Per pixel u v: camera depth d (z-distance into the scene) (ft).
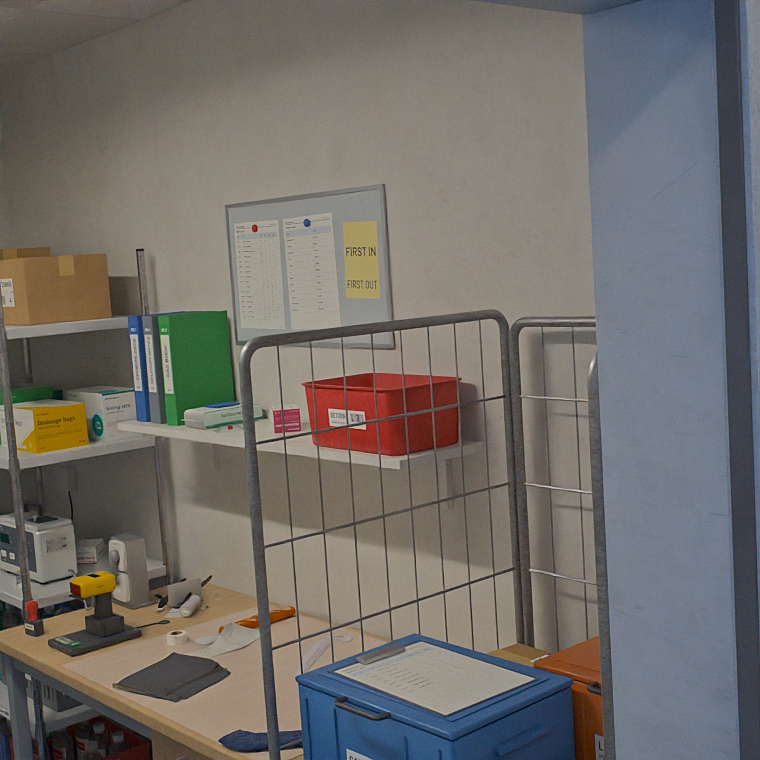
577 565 8.208
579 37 7.652
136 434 12.115
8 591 11.617
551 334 8.135
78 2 10.706
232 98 10.659
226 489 11.522
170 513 12.406
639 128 4.281
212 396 10.972
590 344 7.887
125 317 11.814
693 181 4.137
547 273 8.096
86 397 12.088
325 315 9.978
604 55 4.359
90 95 12.628
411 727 6.188
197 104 11.099
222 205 10.985
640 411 4.430
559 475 8.234
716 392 4.169
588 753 6.661
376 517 7.481
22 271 11.319
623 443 4.508
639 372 4.412
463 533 9.044
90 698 9.487
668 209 4.229
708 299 4.149
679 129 4.155
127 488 13.060
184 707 8.576
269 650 6.928
